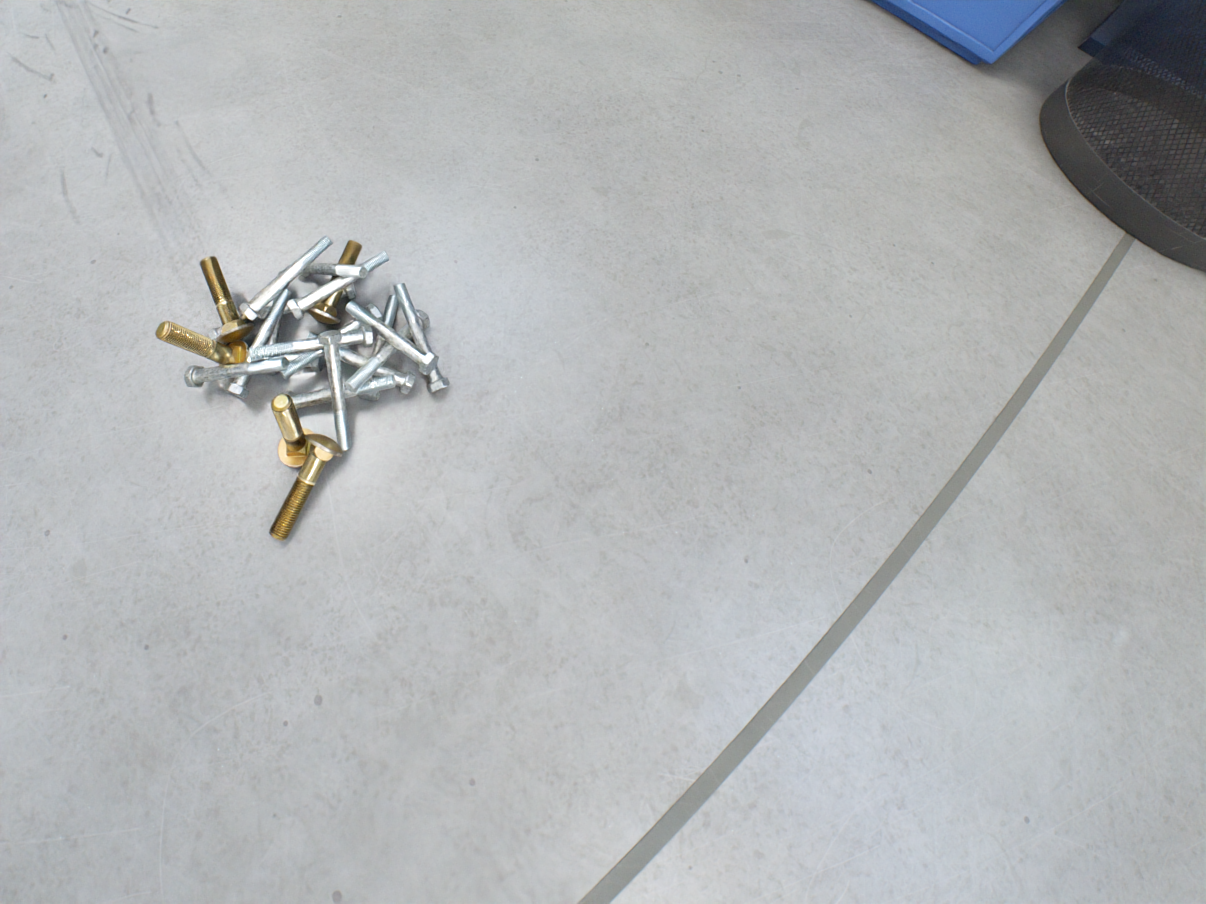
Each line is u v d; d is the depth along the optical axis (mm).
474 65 460
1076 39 505
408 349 293
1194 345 326
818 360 321
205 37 479
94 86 445
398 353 322
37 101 435
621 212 379
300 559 263
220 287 311
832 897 195
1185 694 225
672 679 238
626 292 345
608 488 283
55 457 286
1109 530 268
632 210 380
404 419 301
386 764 221
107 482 280
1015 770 215
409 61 462
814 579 259
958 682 234
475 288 346
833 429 299
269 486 281
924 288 348
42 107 432
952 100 449
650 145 413
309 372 315
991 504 277
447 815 212
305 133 416
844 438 296
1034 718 225
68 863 199
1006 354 323
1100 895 188
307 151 406
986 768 216
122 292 341
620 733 227
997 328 333
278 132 417
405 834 209
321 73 453
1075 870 194
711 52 475
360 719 229
